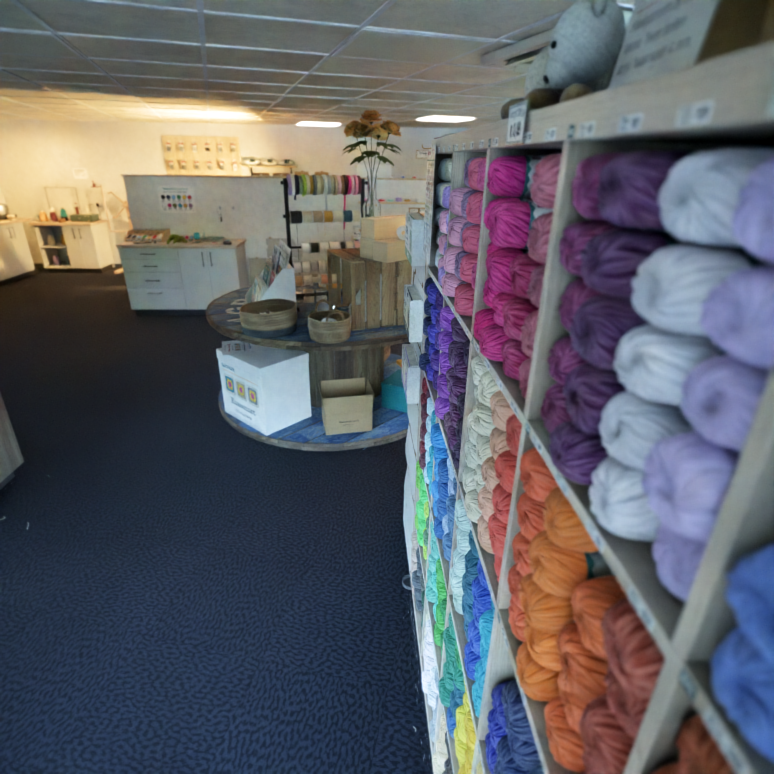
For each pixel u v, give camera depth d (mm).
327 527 2584
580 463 499
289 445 3276
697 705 326
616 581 526
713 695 319
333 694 1777
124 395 3978
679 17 489
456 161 1166
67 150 7774
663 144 526
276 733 1653
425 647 1654
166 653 1914
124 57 2729
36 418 3608
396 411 3675
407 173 8165
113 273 8130
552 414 593
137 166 7918
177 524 2588
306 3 1735
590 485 526
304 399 3489
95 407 3780
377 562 2364
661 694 366
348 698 1764
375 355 3737
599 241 435
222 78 3390
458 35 2131
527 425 654
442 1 1689
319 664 1881
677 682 348
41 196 8029
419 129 7903
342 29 2071
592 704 481
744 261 338
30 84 3828
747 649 288
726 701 297
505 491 767
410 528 2243
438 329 1461
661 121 356
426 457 1658
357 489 2887
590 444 500
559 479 547
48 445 3274
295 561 2362
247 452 3233
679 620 345
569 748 566
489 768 892
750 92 275
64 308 6221
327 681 1821
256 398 3261
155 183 5822
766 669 275
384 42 2245
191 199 5910
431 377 1607
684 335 378
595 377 478
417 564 1980
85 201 8093
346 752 1603
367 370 3703
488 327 842
